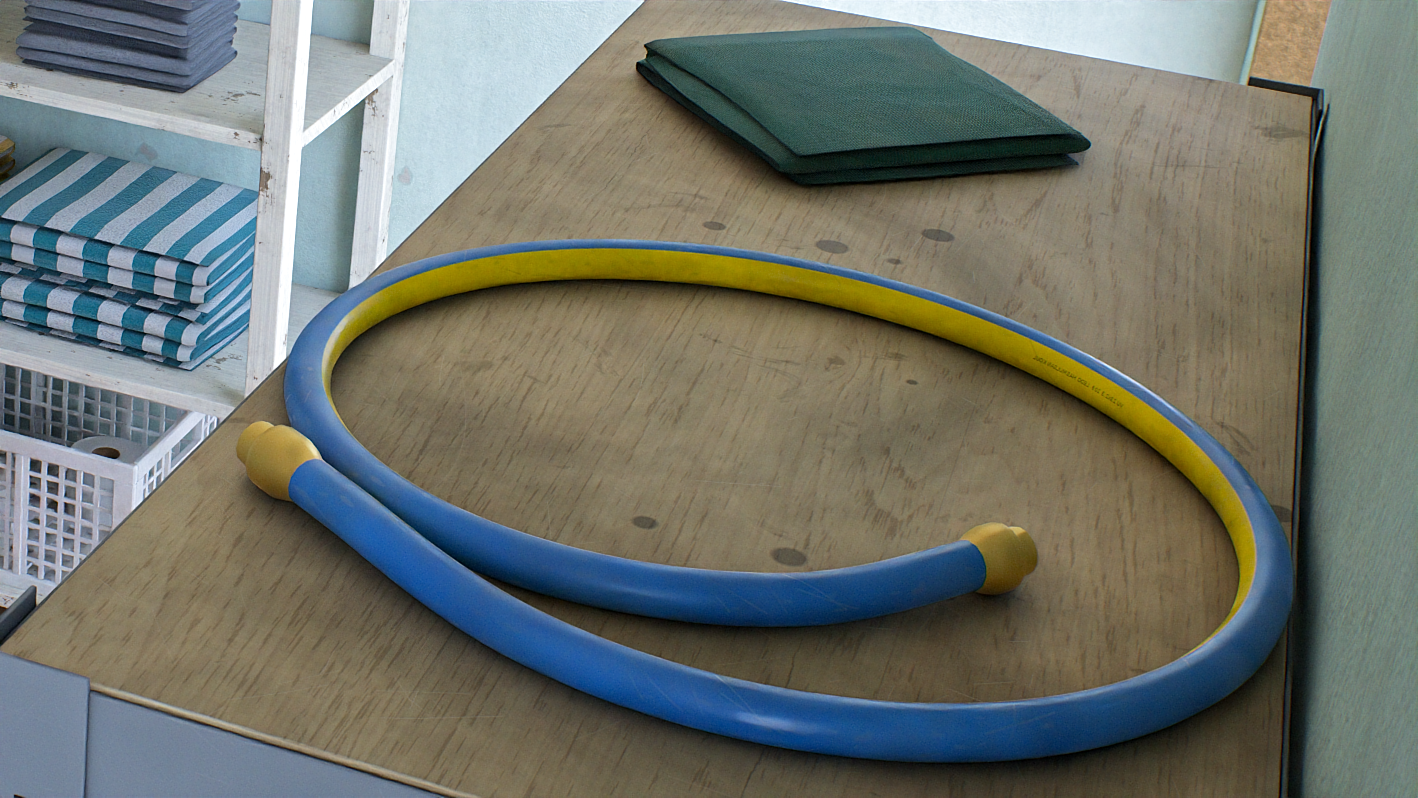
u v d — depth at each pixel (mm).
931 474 837
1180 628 755
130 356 3250
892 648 730
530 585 737
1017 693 713
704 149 1119
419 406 854
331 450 788
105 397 3721
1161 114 1220
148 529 760
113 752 683
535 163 1085
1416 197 751
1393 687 566
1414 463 618
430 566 722
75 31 3114
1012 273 1011
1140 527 814
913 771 672
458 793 647
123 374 3199
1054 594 768
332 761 659
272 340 3076
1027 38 3013
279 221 3012
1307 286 1029
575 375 887
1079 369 895
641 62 1209
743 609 726
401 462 815
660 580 727
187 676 686
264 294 3057
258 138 2986
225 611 720
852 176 1093
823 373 906
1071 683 720
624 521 789
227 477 795
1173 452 849
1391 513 640
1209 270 1031
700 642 725
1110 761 684
